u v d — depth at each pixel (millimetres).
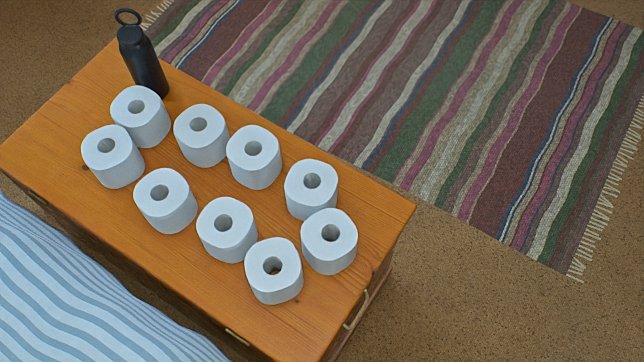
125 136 1282
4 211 1286
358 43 2145
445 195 1847
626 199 1842
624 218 1811
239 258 1222
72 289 1118
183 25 2191
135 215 1295
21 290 1103
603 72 2077
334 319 1183
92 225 1284
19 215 1313
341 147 1933
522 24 2185
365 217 1290
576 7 2228
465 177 1877
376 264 1238
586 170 1888
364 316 1668
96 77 1478
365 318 1666
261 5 2236
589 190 1853
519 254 1756
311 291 1211
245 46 2141
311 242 1161
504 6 2229
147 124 1304
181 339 1162
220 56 2119
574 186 1860
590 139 1943
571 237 1777
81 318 1080
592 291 1700
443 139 1947
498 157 1912
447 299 1691
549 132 1958
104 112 1427
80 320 1077
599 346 1626
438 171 1888
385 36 2161
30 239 1196
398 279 1720
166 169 1242
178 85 1465
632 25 2186
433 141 1943
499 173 1884
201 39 2158
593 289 1703
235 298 1204
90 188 1327
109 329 1072
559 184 1864
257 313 1189
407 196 1850
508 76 2071
